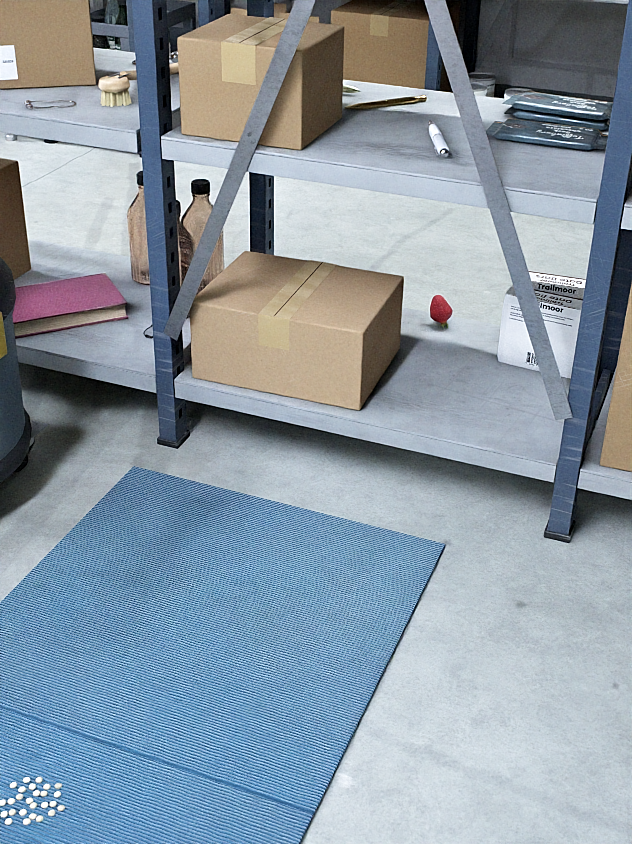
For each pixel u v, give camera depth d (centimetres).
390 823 117.5
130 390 194.2
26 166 293.6
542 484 171.8
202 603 145.9
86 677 134.1
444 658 138.8
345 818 118.0
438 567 154.1
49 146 308.2
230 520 161.5
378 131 156.6
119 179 286.3
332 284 172.3
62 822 116.1
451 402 167.9
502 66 309.4
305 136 148.9
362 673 135.5
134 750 124.6
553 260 246.5
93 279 196.2
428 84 278.6
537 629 143.7
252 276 174.3
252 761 123.5
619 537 160.7
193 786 120.4
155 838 114.7
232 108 149.0
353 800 120.0
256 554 154.9
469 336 186.7
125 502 164.8
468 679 135.8
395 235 257.3
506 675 136.5
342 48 155.9
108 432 182.4
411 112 164.9
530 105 160.9
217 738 126.3
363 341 159.5
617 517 164.8
